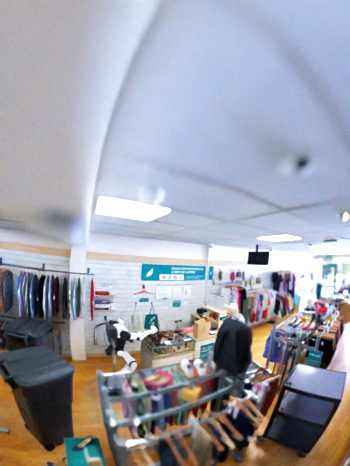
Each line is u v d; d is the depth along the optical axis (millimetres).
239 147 543
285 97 302
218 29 177
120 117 75
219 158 629
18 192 181
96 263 3374
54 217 332
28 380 839
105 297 3381
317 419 813
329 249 4671
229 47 212
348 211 979
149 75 52
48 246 2947
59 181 154
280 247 4599
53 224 327
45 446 636
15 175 131
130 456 928
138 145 574
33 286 2337
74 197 207
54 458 559
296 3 83
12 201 223
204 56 241
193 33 192
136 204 1317
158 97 360
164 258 4101
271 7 109
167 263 4126
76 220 356
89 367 2652
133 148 593
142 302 3752
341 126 318
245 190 917
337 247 3887
